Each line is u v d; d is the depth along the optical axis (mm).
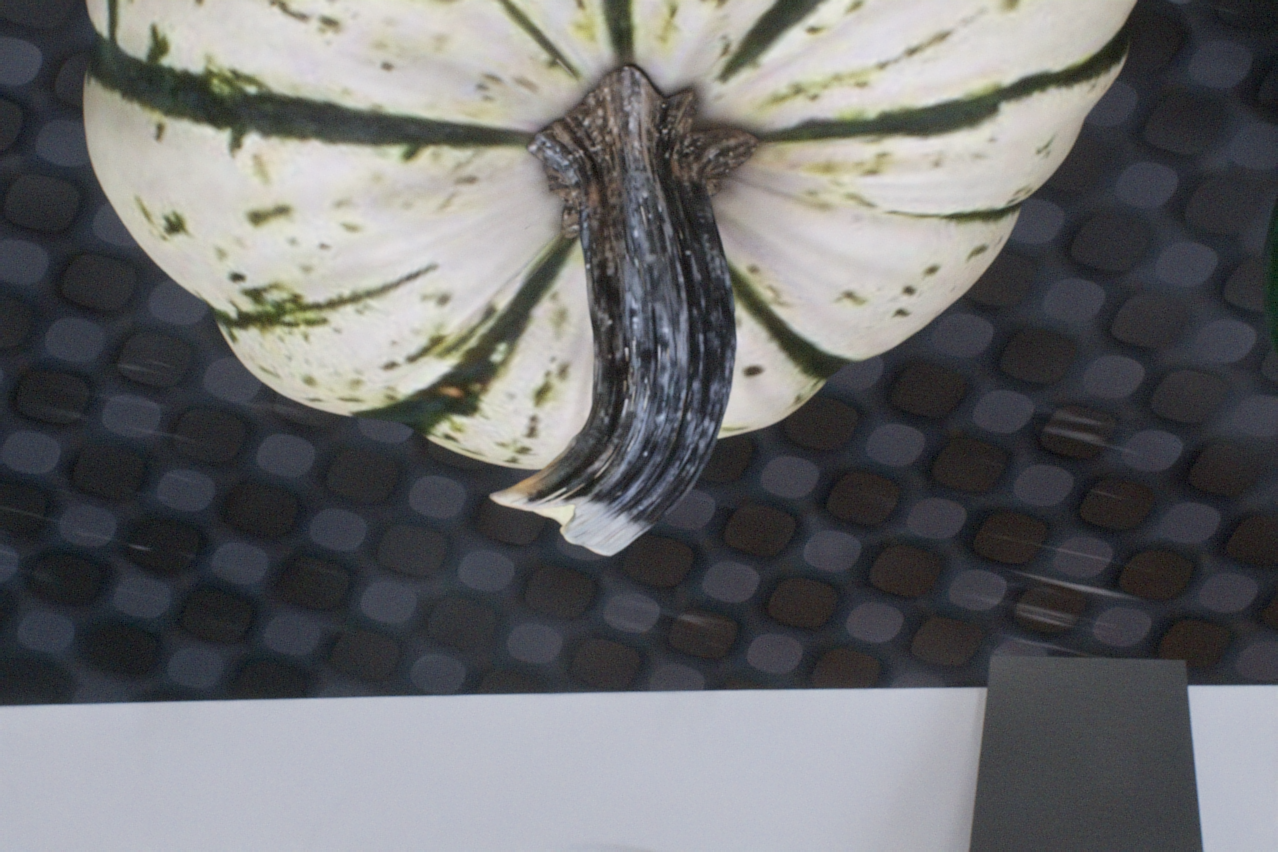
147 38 349
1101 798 129
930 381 435
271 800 136
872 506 444
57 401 434
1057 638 456
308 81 341
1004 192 356
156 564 447
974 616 453
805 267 350
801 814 133
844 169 345
